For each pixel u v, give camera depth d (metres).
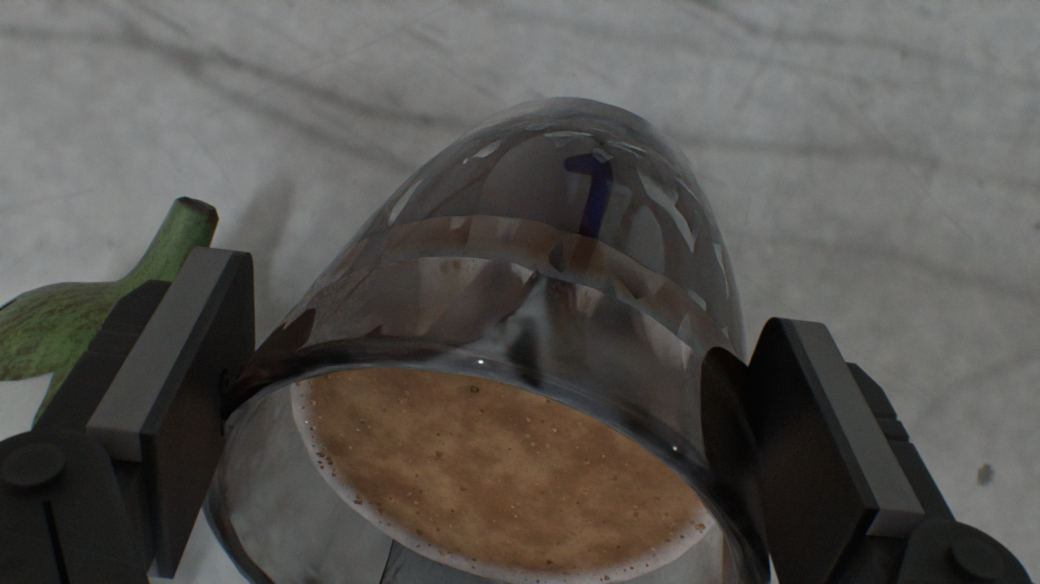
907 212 0.207
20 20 0.204
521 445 0.129
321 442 0.140
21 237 0.198
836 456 0.094
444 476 0.138
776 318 0.115
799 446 0.103
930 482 0.097
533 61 0.208
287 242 0.200
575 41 0.209
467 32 0.208
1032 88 0.212
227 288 0.101
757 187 0.206
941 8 0.214
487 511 0.141
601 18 0.210
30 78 0.202
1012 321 0.205
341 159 0.203
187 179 0.201
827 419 0.098
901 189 0.208
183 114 0.203
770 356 0.116
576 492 0.133
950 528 0.084
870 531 0.088
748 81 0.209
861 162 0.208
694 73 0.209
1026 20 0.214
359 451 0.139
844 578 0.092
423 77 0.206
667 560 0.137
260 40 0.205
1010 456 0.201
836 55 0.211
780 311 0.203
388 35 0.207
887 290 0.204
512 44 0.208
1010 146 0.210
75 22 0.204
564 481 0.132
